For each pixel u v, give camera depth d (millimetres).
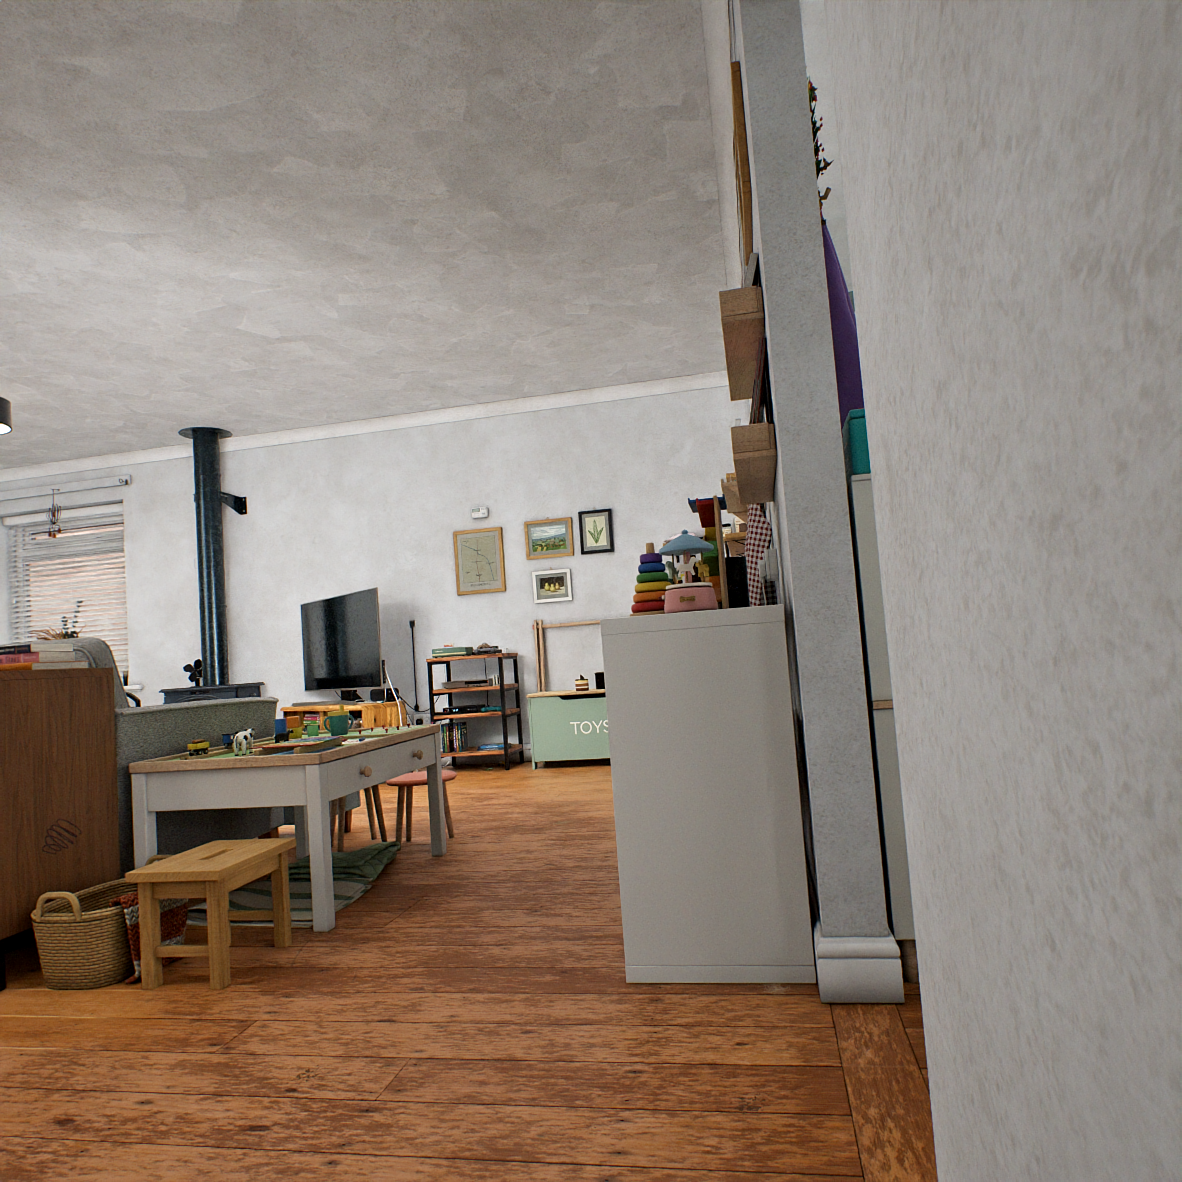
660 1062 1429
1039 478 214
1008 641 254
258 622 6386
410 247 3743
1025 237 209
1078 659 199
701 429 5803
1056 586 209
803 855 1728
